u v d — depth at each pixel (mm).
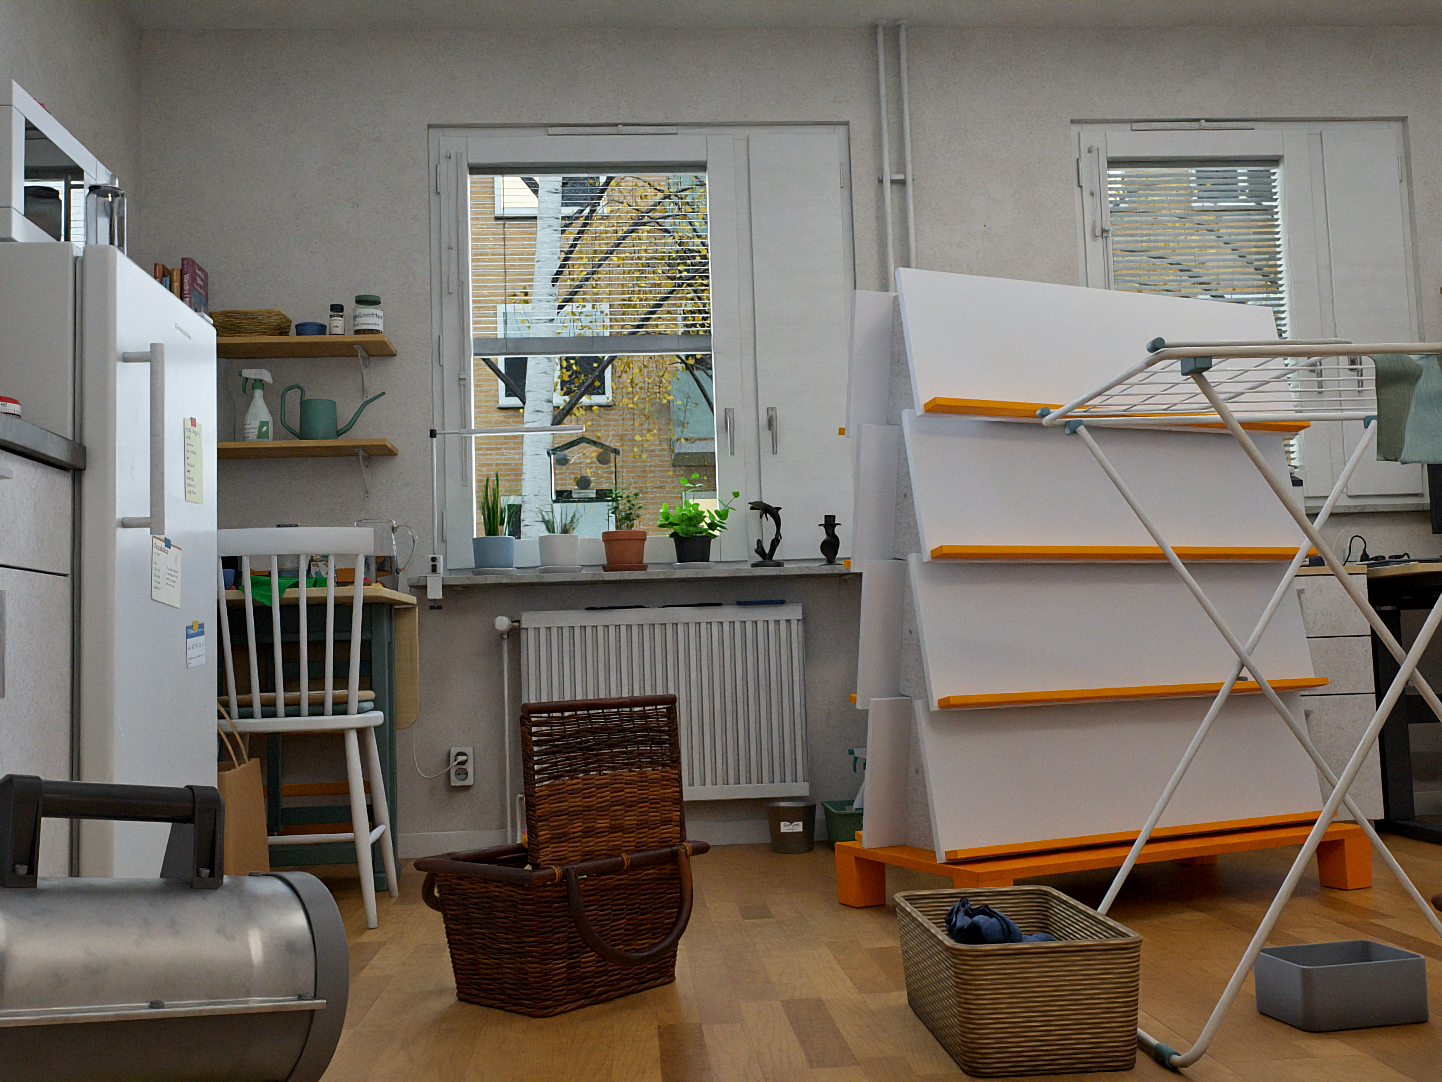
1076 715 2963
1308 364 1990
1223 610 3152
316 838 3179
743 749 4062
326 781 4080
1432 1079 1730
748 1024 2096
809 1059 1904
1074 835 2879
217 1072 1386
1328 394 4413
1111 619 3007
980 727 2852
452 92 4285
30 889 1320
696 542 4062
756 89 4348
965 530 2840
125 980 1310
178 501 2435
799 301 4315
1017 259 4355
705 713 4064
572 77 4313
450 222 4266
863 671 3003
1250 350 1823
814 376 4298
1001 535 2876
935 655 2790
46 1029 1256
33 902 1303
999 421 2954
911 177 4307
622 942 2292
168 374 2400
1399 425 1872
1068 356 3017
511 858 2461
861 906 3027
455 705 4123
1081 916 2047
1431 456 1905
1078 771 2927
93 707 2096
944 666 2792
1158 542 2312
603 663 4058
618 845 2303
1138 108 4424
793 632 4102
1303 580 3767
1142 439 3115
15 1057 1241
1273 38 4474
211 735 2591
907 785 3014
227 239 4200
